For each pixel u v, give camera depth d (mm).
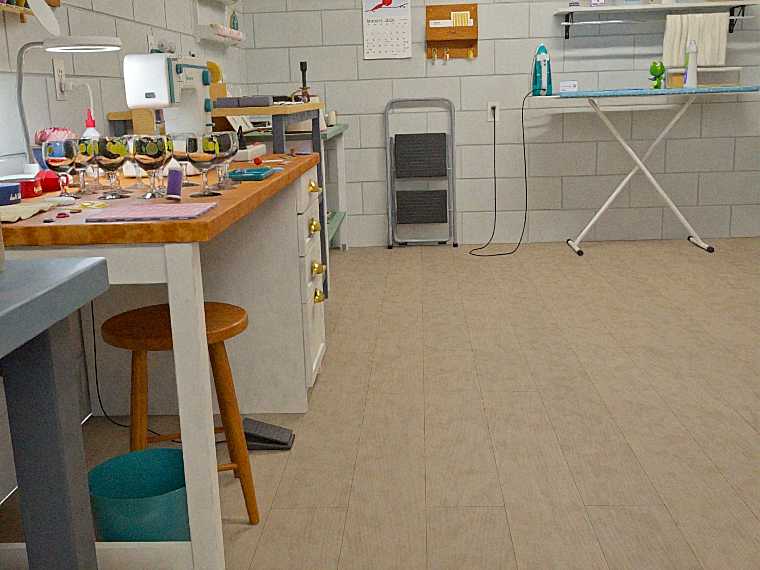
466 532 1830
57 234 1311
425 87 5060
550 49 4978
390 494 2015
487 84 5039
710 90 4560
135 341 1741
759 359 2894
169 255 1320
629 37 4942
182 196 1638
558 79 5013
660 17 4910
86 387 2572
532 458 2184
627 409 2491
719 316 3440
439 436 2344
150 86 1995
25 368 696
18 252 1341
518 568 1686
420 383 2774
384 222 5251
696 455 2168
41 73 2316
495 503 1954
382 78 5060
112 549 1450
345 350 3160
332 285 4243
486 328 3385
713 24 4718
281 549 1788
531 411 2501
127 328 1816
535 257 4764
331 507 1962
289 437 2313
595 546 1757
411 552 1758
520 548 1759
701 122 5033
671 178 5109
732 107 5002
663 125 5043
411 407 2566
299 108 3031
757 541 1754
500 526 1850
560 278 4221
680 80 4790
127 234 1306
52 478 717
